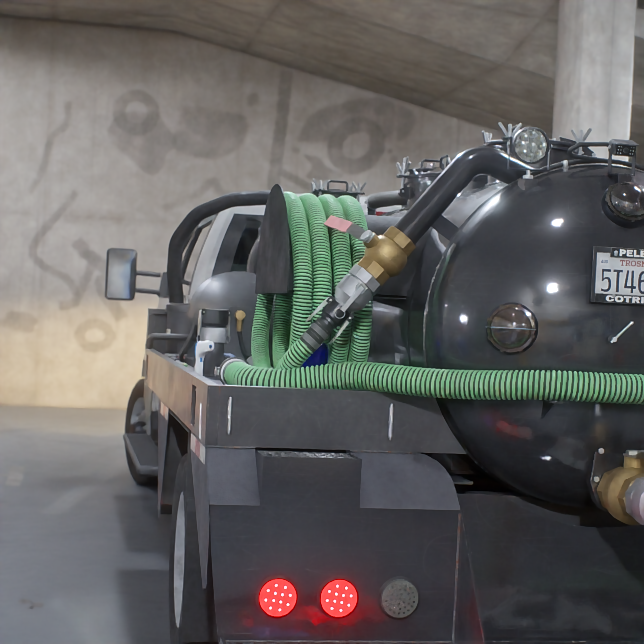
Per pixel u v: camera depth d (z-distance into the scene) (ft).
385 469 13.363
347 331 14.311
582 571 13.607
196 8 51.989
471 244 13.438
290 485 12.805
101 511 28.921
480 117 58.024
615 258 12.899
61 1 52.496
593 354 12.952
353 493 12.920
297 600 12.805
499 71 49.403
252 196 22.450
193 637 15.142
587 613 13.624
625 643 13.530
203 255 24.053
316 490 12.852
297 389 13.370
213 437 13.222
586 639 13.530
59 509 28.906
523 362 13.016
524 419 13.138
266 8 49.200
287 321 16.381
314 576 12.861
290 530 12.811
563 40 39.714
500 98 53.574
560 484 13.461
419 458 13.551
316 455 13.191
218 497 12.746
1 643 17.488
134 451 27.163
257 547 12.755
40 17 55.679
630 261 12.928
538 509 14.115
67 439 43.513
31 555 23.576
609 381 12.699
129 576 22.189
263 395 13.307
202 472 13.342
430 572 13.074
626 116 38.543
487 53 47.609
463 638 12.831
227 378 13.990
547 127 56.534
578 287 12.978
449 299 13.398
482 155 13.883
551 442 13.177
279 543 12.794
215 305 19.721
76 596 20.489
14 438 43.000
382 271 13.670
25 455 38.507
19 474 34.284
